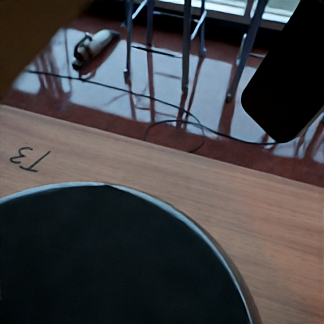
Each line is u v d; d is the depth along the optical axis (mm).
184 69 2005
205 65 2288
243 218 398
